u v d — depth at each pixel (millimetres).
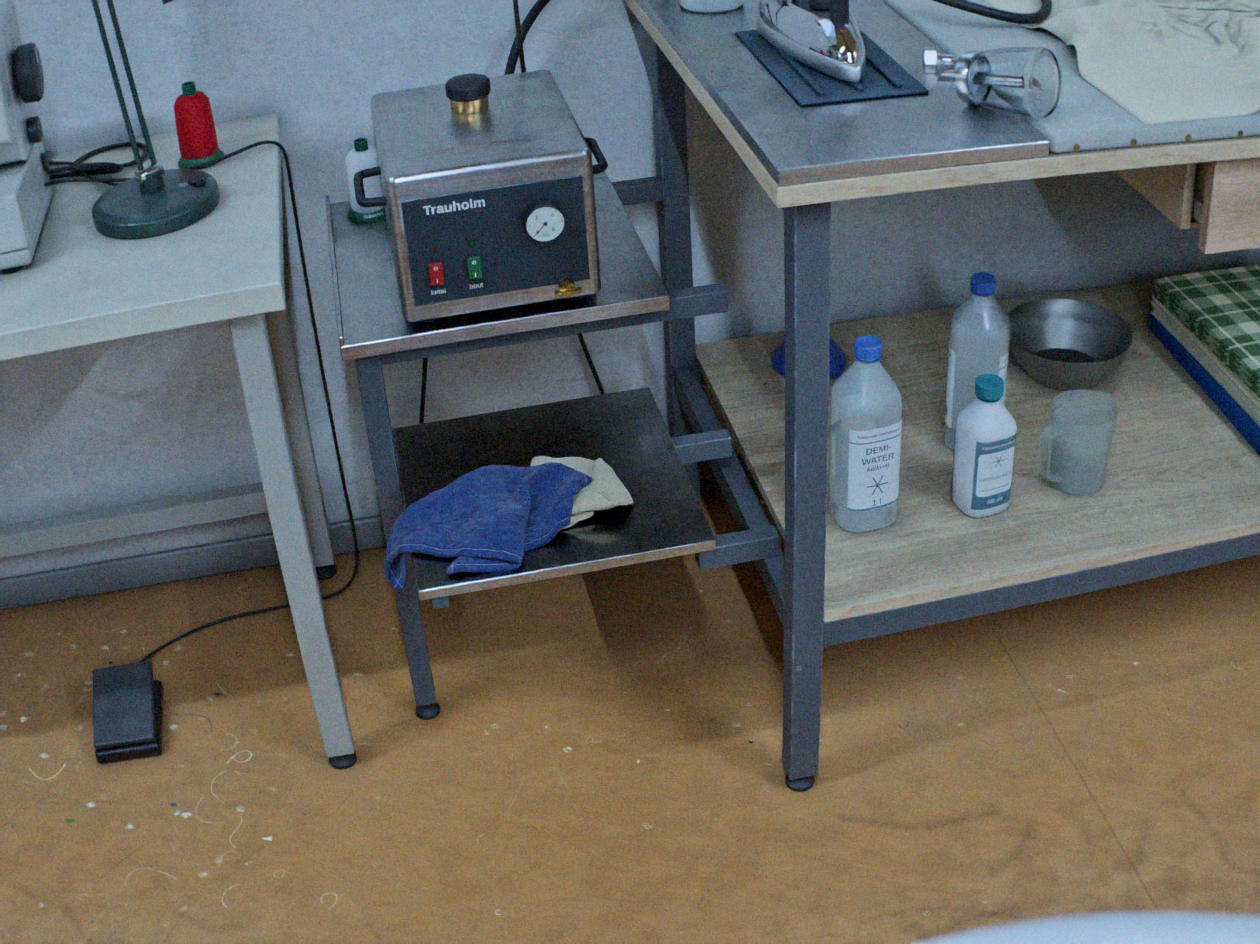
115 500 2393
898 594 1897
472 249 1795
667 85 2141
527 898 1915
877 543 1984
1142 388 2256
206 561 2481
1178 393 2240
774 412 2250
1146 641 2239
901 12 1898
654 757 2113
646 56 2183
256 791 2089
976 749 2084
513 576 1809
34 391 2257
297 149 2148
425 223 1764
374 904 1915
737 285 2423
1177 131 1563
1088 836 1934
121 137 2076
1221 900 1819
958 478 2011
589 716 2187
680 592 2405
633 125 2239
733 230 2369
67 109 2033
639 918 1879
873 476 1953
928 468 2114
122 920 1895
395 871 1961
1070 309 2349
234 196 1870
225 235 1776
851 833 1975
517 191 1766
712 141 2279
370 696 2243
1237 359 2141
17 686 2286
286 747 2160
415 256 1784
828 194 1521
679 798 2047
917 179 1531
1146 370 2297
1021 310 2337
